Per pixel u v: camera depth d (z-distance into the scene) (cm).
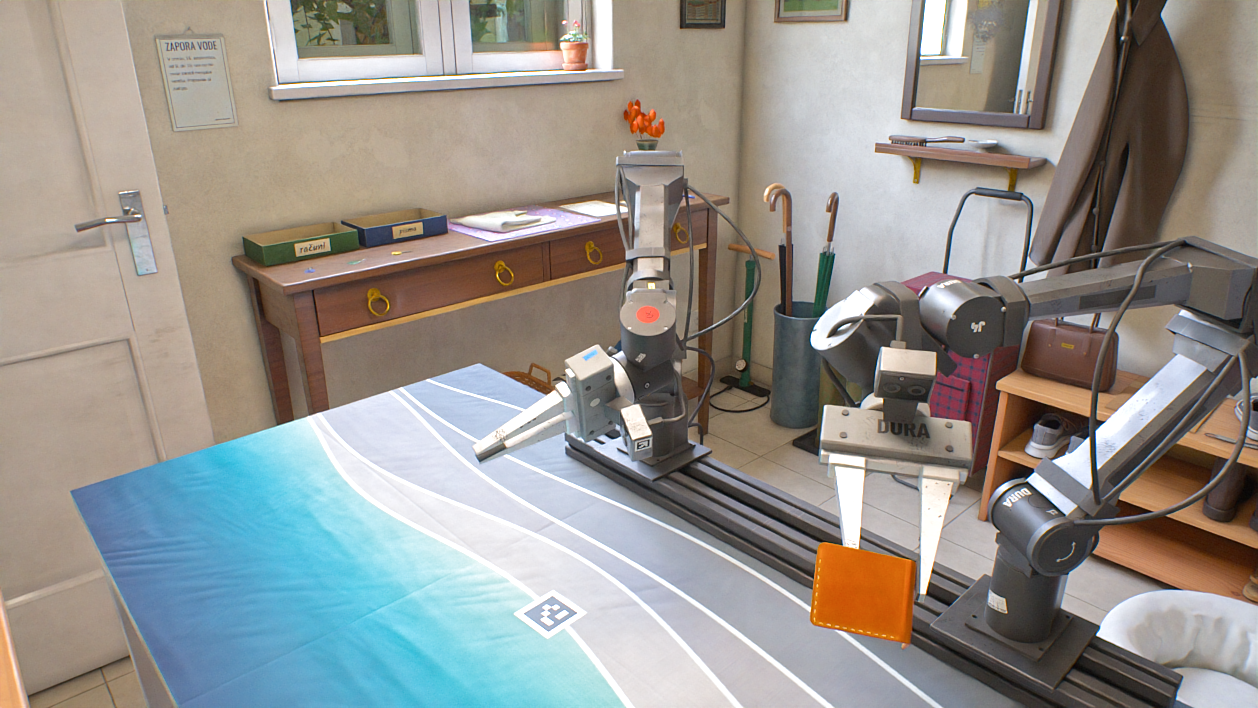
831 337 67.1
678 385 87.1
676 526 109.6
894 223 276.3
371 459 128.4
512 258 218.1
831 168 289.5
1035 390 219.6
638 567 101.2
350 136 213.5
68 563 177.0
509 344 268.0
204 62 185.2
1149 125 204.7
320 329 187.1
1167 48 195.4
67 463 171.6
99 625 184.6
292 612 93.7
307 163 207.9
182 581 99.3
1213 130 200.8
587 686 82.5
